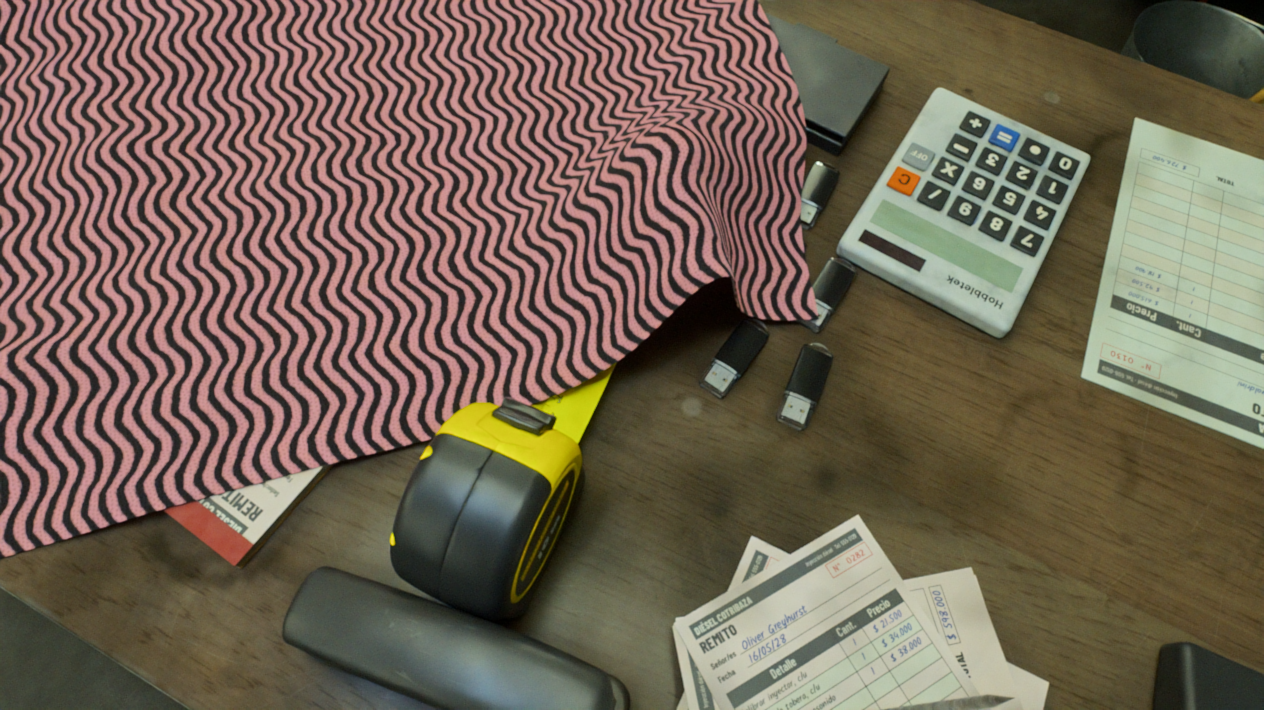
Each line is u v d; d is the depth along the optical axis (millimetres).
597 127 492
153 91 494
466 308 430
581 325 413
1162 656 363
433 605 318
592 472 399
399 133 492
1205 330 451
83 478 381
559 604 369
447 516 302
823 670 337
